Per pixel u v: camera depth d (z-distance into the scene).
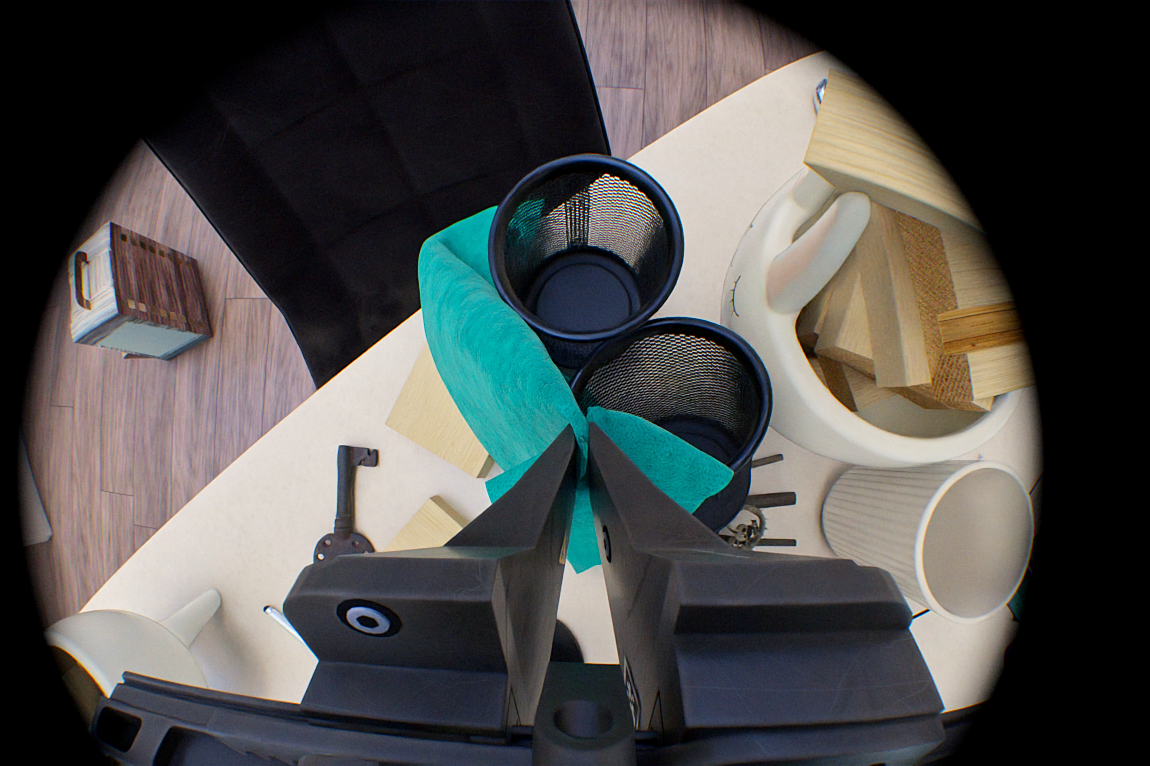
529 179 0.196
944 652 0.284
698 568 0.051
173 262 1.026
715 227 0.284
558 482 0.094
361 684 0.061
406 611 0.053
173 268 1.023
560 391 0.125
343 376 0.316
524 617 0.071
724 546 0.072
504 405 0.167
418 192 0.526
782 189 0.171
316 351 0.595
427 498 0.315
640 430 0.136
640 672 0.076
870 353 0.158
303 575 0.055
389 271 0.592
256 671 0.340
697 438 0.279
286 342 1.105
